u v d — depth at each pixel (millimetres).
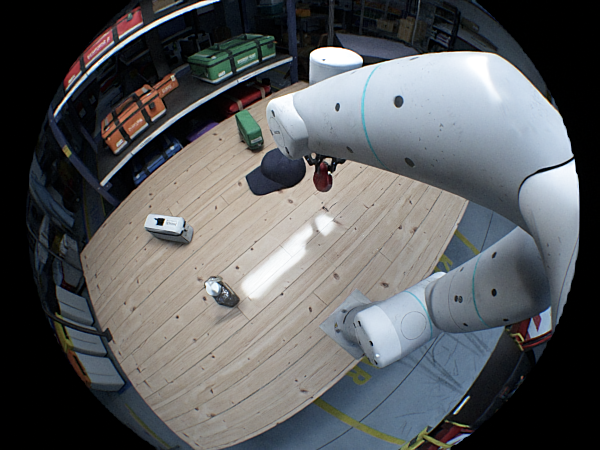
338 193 909
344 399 1060
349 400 1053
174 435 723
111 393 755
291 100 265
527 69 1023
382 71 120
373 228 835
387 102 115
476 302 162
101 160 838
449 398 917
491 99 54
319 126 206
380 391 1068
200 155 1032
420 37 1565
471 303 171
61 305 708
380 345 278
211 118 1512
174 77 1018
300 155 303
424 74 87
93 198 1857
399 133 116
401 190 914
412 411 932
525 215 55
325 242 813
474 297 167
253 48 998
